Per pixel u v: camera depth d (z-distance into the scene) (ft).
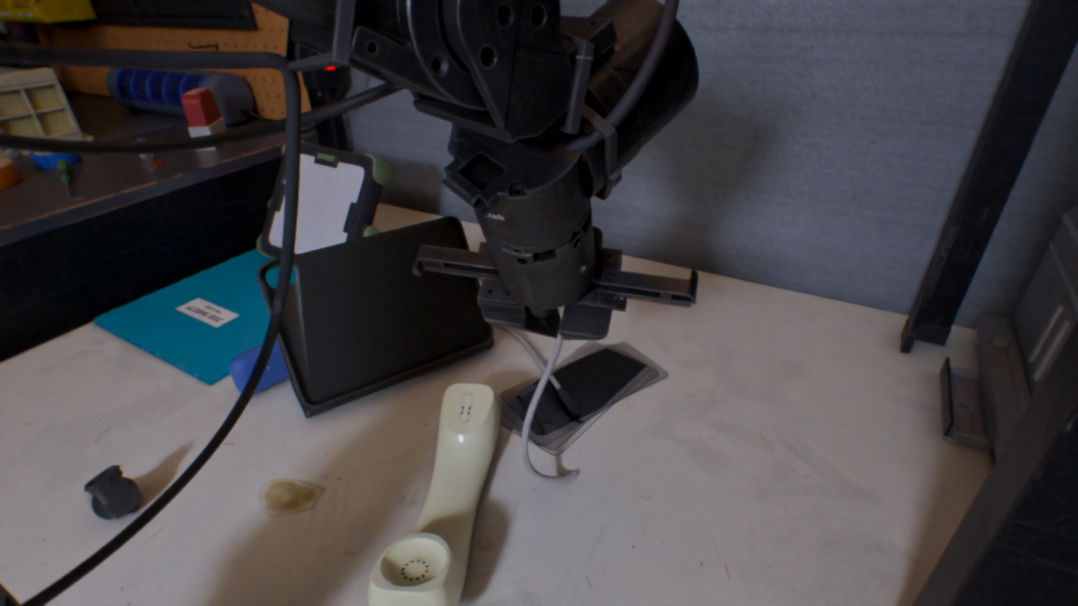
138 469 1.563
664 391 1.787
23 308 2.084
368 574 1.274
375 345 1.775
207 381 1.885
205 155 2.686
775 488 1.450
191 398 1.819
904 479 1.464
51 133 2.820
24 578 1.288
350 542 1.346
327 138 3.062
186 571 1.292
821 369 1.861
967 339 1.984
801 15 1.895
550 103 0.671
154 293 2.384
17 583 1.278
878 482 1.458
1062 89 1.665
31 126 2.750
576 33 0.746
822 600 1.195
